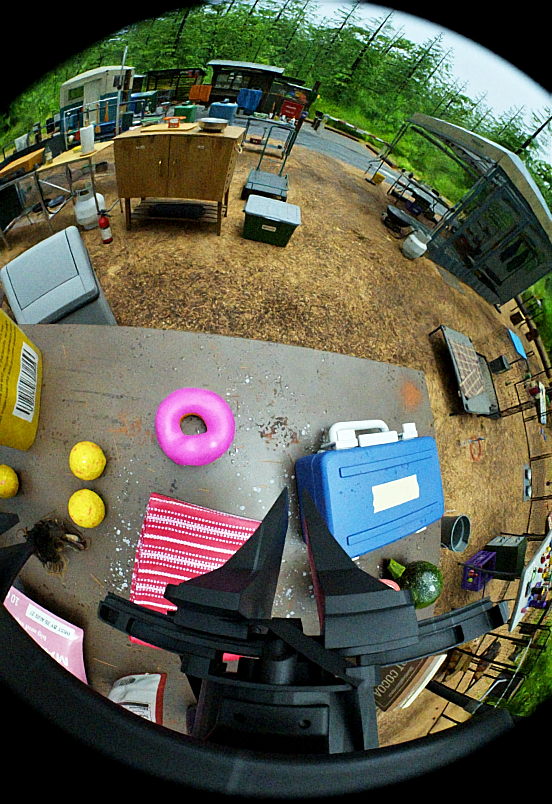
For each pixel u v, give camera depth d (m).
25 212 0.873
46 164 0.542
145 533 0.226
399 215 2.677
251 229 1.715
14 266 0.360
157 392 0.304
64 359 0.266
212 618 0.059
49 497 0.204
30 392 0.205
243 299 1.589
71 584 0.171
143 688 0.109
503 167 1.083
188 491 0.278
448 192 8.080
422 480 0.287
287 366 0.380
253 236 1.793
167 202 1.562
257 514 0.295
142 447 0.276
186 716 0.105
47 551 0.160
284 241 1.845
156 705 0.086
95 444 0.234
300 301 1.743
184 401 0.275
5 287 0.365
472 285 3.331
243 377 0.351
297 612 0.258
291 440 0.343
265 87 3.654
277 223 1.650
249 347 0.370
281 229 1.713
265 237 1.804
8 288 0.376
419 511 0.267
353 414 0.391
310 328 1.683
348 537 0.229
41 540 0.158
